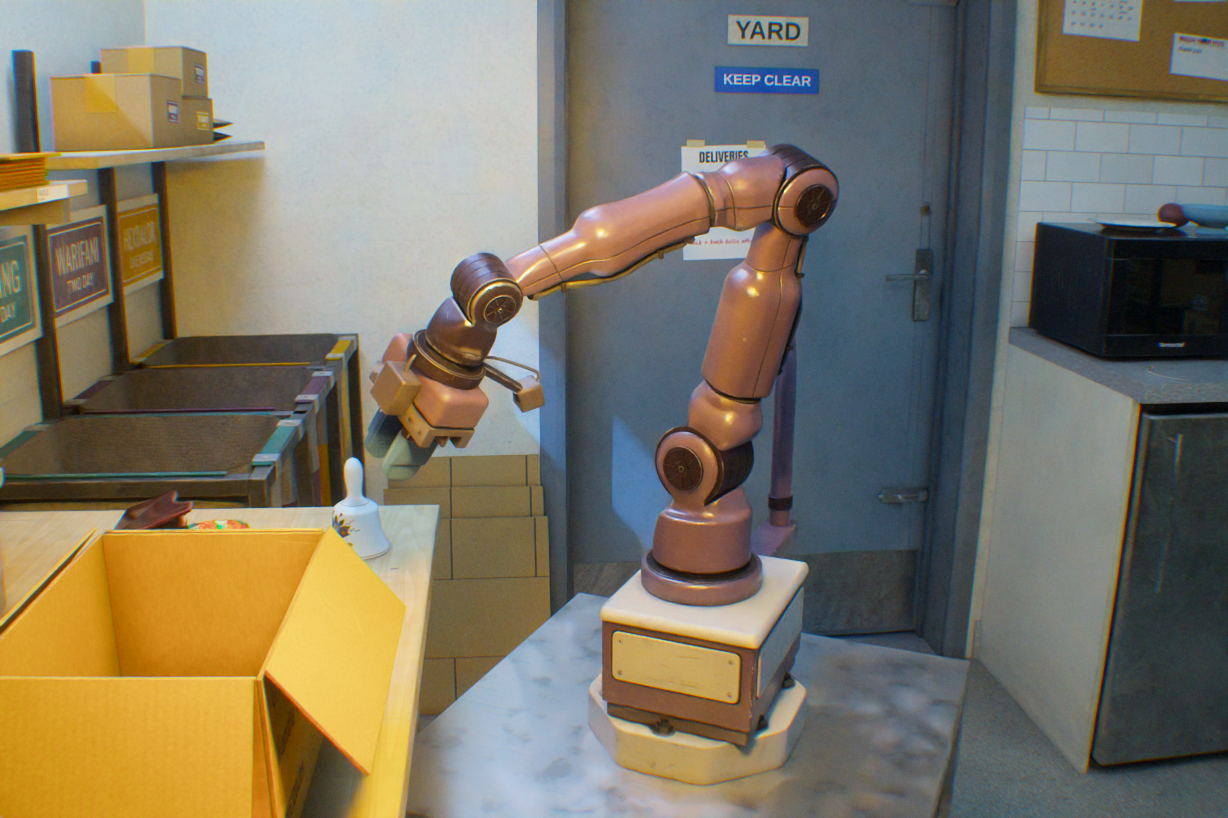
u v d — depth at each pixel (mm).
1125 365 2250
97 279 1963
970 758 2408
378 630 855
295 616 748
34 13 1717
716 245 2715
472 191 2467
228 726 653
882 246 2761
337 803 784
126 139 1656
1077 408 2351
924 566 2955
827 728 1203
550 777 1109
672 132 2639
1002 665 2727
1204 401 2103
